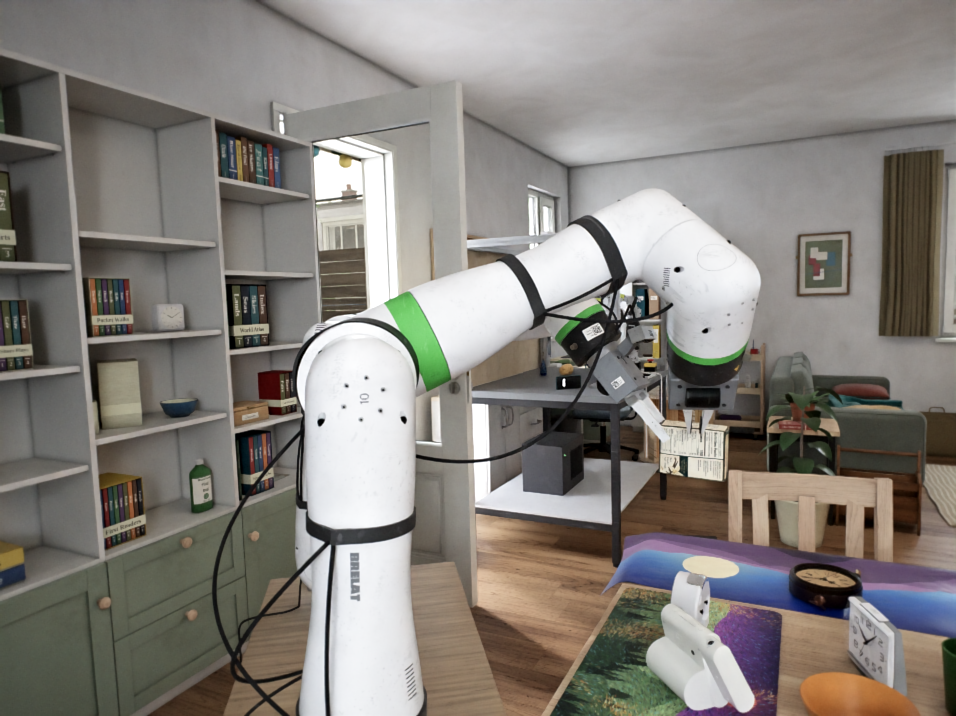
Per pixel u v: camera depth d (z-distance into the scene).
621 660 1.079
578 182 6.825
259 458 2.620
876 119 5.293
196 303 2.444
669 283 0.778
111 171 2.300
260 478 0.736
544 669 2.385
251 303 2.584
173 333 2.215
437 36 3.385
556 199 6.690
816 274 5.917
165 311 2.289
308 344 0.762
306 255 2.855
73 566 1.920
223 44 2.777
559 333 1.159
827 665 1.054
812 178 5.869
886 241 5.610
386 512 0.585
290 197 2.772
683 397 0.938
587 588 3.040
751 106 4.821
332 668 0.587
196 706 2.224
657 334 6.288
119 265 2.332
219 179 2.381
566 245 0.807
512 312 0.782
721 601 1.284
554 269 0.797
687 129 5.435
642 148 6.084
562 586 3.069
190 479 2.379
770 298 6.114
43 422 2.040
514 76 4.025
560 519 3.377
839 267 5.831
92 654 1.945
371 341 0.583
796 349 6.056
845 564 1.433
